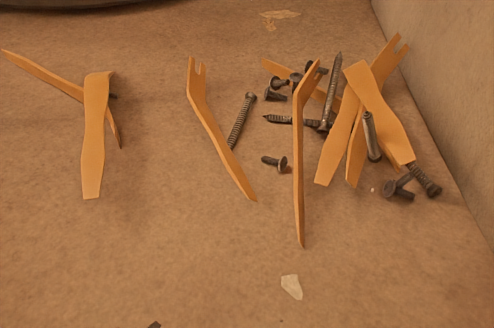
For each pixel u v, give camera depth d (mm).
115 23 496
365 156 324
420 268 292
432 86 364
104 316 274
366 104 340
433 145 365
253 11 512
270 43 469
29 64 420
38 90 419
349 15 501
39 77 426
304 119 378
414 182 340
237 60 450
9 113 398
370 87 353
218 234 310
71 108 402
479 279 288
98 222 319
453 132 334
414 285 285
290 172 348
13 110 400
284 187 338
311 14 505
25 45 466
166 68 442
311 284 285
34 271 295
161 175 348
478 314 274
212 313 273
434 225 314
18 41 470
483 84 296
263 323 269
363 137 332
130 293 283
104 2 485
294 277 287
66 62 448
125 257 300
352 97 372
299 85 373
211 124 367
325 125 366
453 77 332
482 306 277
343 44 464
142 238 309
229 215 321
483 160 299
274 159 348
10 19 497
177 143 371
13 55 428
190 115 395
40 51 460
